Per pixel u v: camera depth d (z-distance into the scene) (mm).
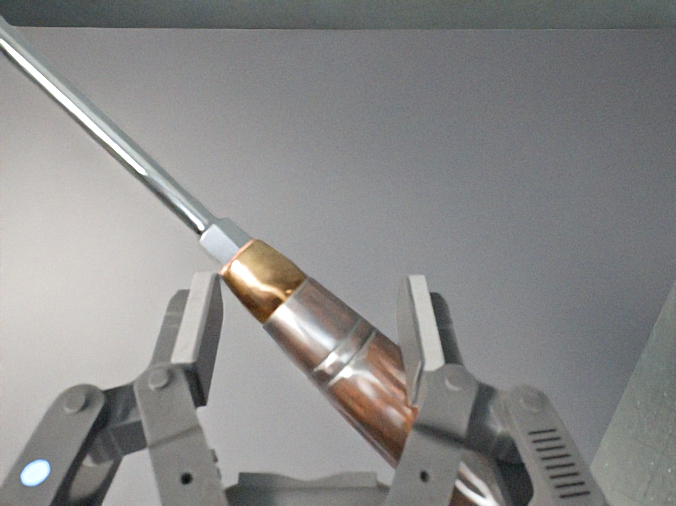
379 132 473
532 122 483
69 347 447
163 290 454
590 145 486
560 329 475
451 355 145
